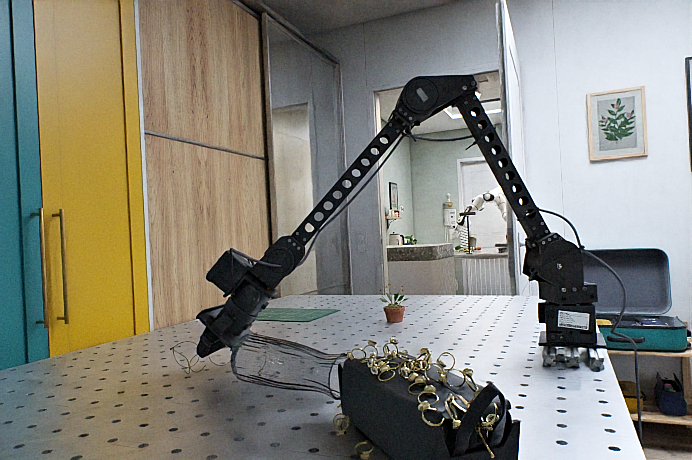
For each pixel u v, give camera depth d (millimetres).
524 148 3023
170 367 970
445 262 4547
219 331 879
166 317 1933
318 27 3481
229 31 2408
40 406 767
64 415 720
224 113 2339
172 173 2001
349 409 629
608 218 2852
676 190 2717
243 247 2428
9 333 1321
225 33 2377
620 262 2821
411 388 508
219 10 2342
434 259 4278
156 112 1936
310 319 1439
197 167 2143
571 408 648
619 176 2826
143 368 972
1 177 1321
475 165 7233
